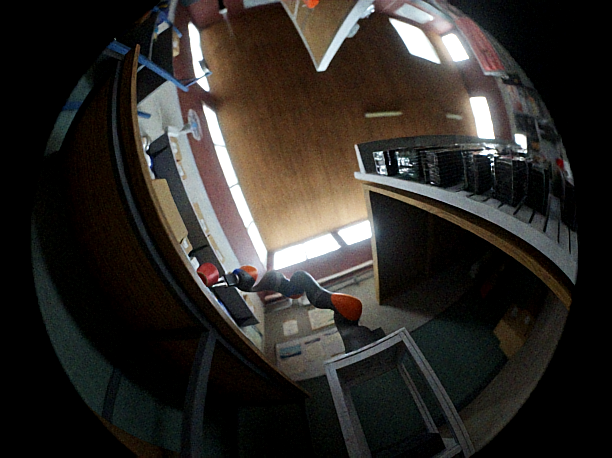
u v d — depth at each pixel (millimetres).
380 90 3383
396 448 224
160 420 264
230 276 848
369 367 698
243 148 3659
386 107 3613
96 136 166
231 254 2320
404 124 3848
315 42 917
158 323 472
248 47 2416
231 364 617
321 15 526
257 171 3956
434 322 1609
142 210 317
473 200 475
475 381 652
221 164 2874
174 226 419
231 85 2906
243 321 1710
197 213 1302
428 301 1922
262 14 1749
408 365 1309
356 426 471
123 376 265
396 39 2390
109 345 292
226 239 2308
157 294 420
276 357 1931
